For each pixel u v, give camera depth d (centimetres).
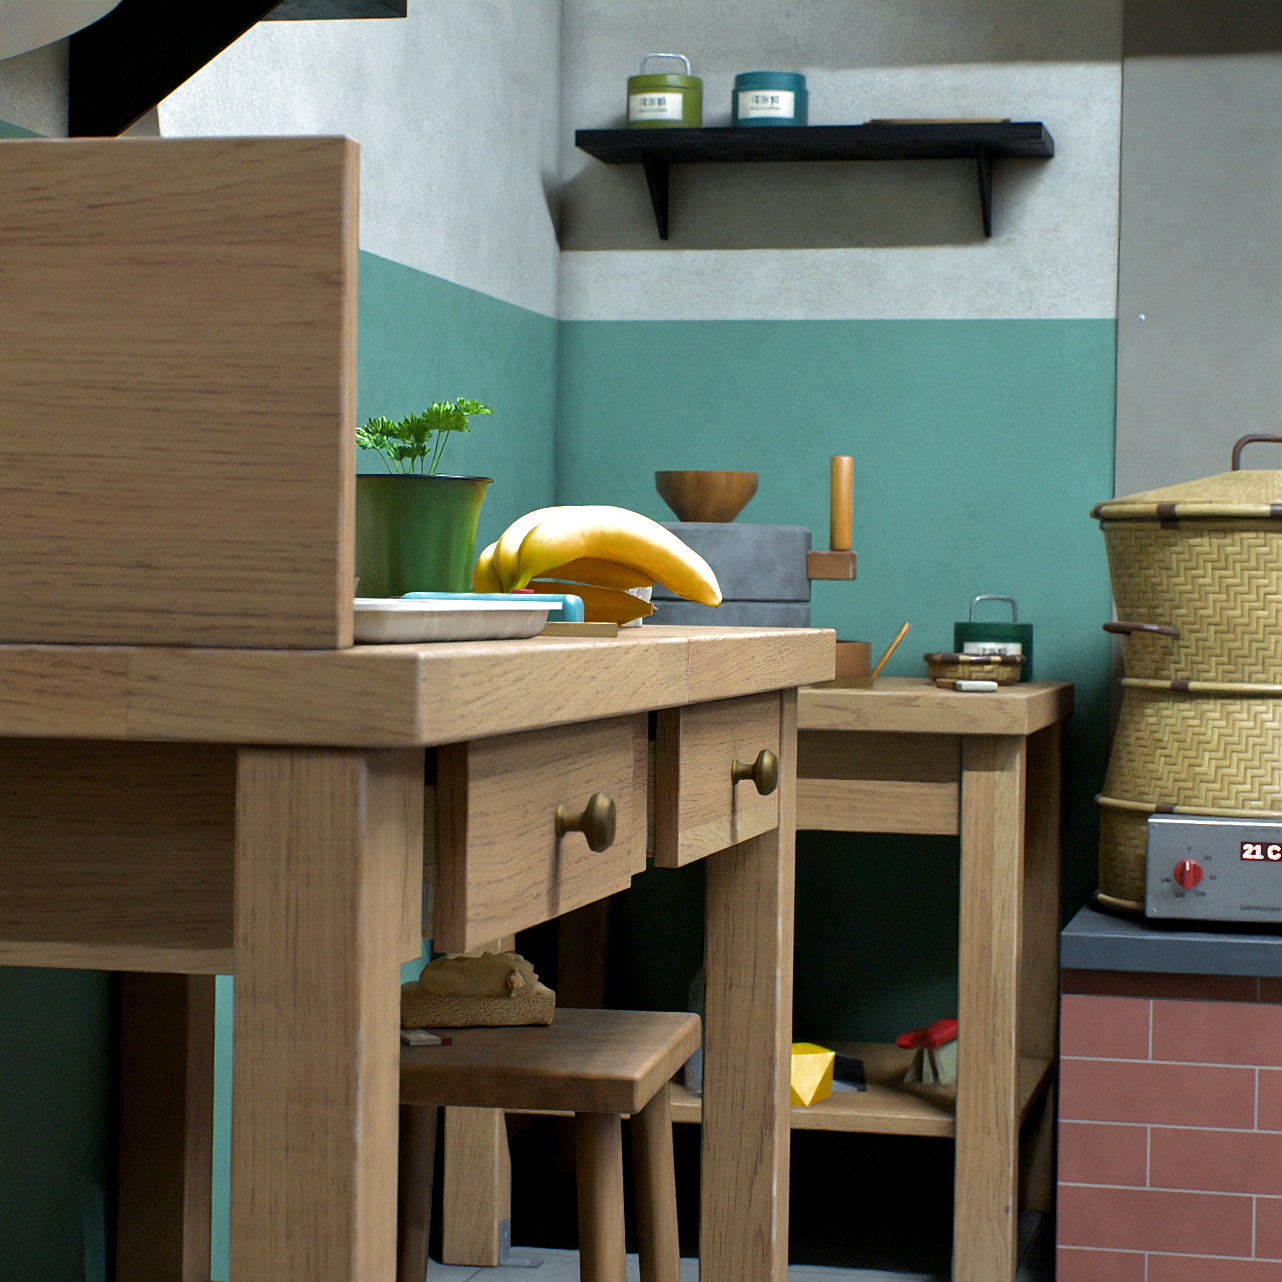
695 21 408.7
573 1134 406.8
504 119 384.7
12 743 160.6
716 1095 254.2
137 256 144.8
